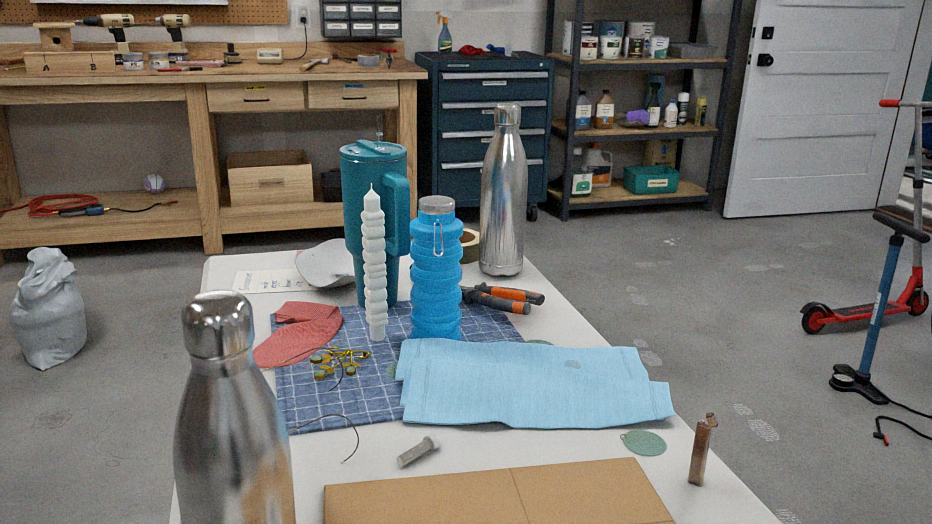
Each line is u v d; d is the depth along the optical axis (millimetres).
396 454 825
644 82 4666
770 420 2442
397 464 809
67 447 2226
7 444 2233
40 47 3662
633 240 4065
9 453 2193
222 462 488
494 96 3948
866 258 3880
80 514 1957
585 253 3861
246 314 483
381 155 1054
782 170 4424
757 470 2193
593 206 4361
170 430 2318
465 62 3841
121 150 3973
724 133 4961
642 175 4420
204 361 479
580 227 4254
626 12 4466
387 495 747
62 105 3818
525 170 1250
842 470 2201
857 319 3028
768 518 741
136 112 3925
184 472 497
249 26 3924
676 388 2618
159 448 2231
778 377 2705
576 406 899
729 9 4643
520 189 1250
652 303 3291
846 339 3002
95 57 3327
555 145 4656
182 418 494
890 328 3106
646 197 4440
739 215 4453
